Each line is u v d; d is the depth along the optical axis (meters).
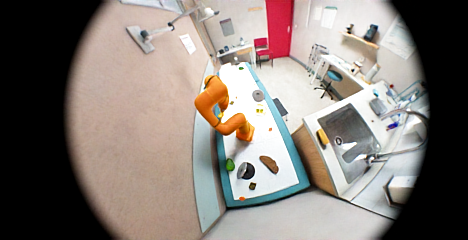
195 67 0.730
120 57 0.101
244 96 0.917
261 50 2.124
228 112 0.845
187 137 0.426
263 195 0.423
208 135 0.654
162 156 0.234
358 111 0.357
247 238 0.164
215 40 1.741
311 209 0.223
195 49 0.782
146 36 0.165
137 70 0.178
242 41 1.769
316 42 1.299
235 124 0.432
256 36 1.873
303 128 0.487
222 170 0.564
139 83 0.191
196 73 0.733
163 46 0.316
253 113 0.779
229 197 0.446
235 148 0.641
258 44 2.014
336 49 0.946
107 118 0.076
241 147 0.637
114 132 0.091
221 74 1.310
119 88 0.114
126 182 0.078
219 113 0.863
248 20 1.472
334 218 0.112
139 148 0.156
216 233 0.197
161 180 0.185
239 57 2.344
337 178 0.237
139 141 0.164
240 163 0.572
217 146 0.678
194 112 0.572
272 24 1.644
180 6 0.486
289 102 1.561
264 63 2.543
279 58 2.601
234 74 1.215
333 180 0.240
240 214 0.362
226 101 0.561
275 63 2.437
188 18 0.636
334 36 0.839
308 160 0.480
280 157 0.538
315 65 1.674
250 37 1.875
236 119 0.435
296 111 1.429
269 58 2.611
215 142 0.753
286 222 0.209
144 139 0.184
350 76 0.716
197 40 0.876
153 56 0.254
